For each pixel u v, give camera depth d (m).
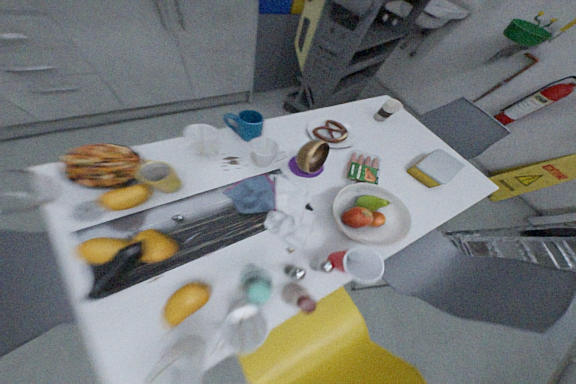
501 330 1.220
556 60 1.305
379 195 0.574
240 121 0.539
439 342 1.125
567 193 1.577
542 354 1.198
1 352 0.411
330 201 0.590
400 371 0.513
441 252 0.887
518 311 0.547
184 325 0.393
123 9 0.857
